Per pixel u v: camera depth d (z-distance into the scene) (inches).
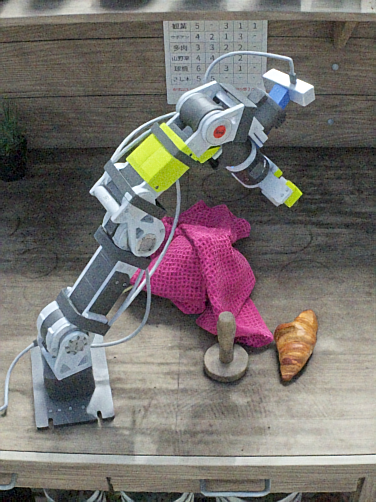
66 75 67.73
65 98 69.33
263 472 49.51
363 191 67.36
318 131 70.78
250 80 67.36
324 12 54.53
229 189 68.04
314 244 62.92
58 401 52.43
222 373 53.27
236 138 46.01
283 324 54.37
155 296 59.51
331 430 50.54
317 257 61.87
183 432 50.88
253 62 66.16
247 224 63.18
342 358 54.72
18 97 69.54
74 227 65.25
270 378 53.75
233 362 53.84
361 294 58.93
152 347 56.04
